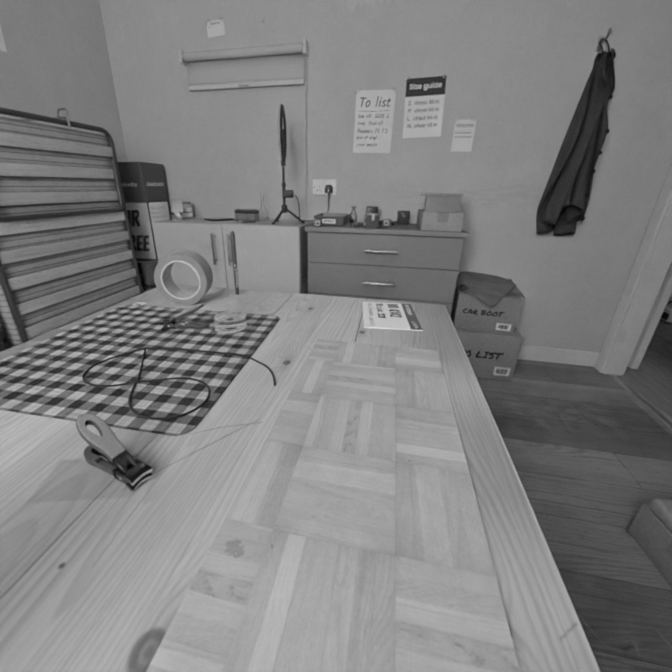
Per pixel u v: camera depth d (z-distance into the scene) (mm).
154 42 1886
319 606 197
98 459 291
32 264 1357
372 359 485
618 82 1529
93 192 1585
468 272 1972
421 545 232
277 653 176
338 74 1759
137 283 1940
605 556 973
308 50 1742
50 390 404
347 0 1630
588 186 1593
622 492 1183
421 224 1637
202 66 1866
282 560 221
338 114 1832
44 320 1430
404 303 736
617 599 868
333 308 699
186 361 475
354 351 508
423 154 1818
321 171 1965
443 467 297
